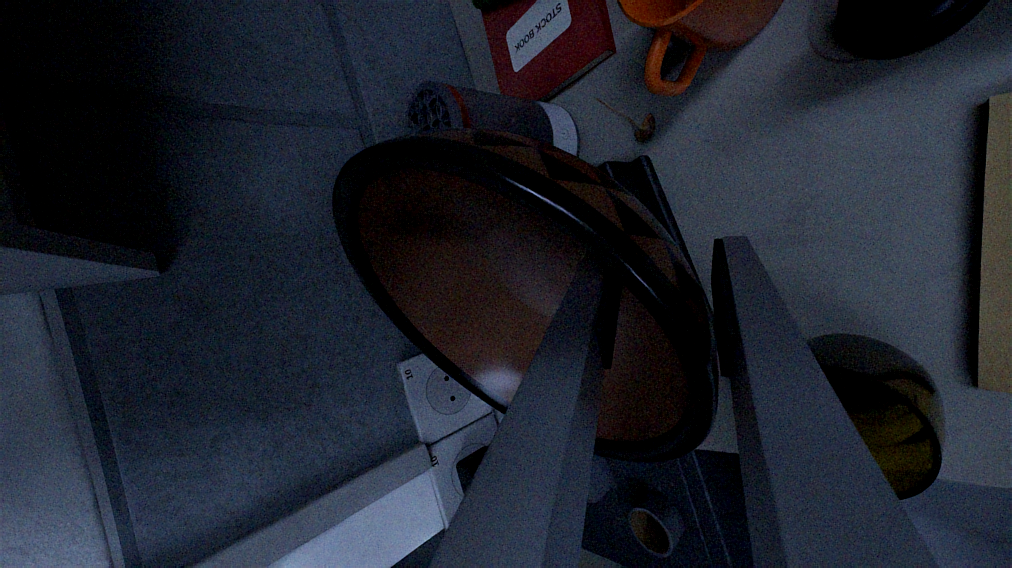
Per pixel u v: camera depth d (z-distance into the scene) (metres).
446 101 0.293
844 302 0.263
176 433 0.258
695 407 0.096
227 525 0.263
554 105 0.390
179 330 0.270
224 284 0.291
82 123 0.266
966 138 0.213
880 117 0.234
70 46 0.272
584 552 0.986
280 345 0.304
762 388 0.061
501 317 0.188
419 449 0.339
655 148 0.339
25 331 0.231
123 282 0.259
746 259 0.086
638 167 0.340
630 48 0.338
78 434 0.235
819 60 0.249
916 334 0.242
